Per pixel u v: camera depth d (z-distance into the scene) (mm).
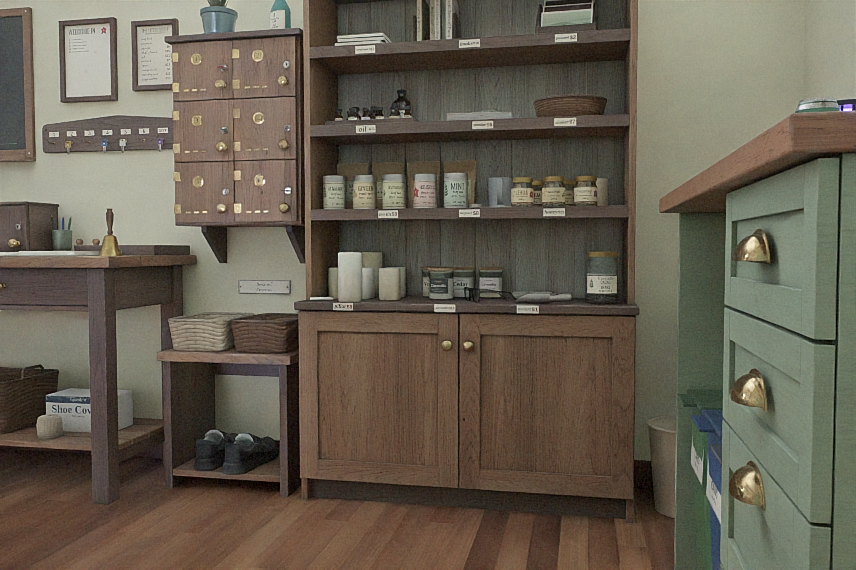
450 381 2206
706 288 1755
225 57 2436
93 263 2228
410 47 2255
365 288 2417
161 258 2496
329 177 2361
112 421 2308
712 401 1616
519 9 2452
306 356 2295
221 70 2439
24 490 2434
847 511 667
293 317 2623
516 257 2490
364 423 2275
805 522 689
